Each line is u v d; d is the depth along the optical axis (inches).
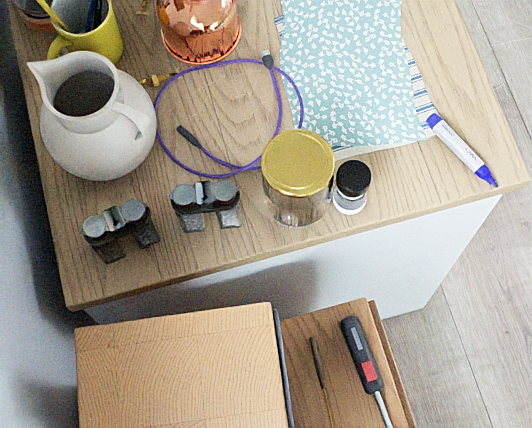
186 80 42.83
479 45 76.76
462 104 41.92
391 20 43.70
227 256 39.46
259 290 47.52
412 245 47.59
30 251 41.18
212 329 31.08
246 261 39.90
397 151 41.12
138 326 31.19
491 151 40.98
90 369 30.68
